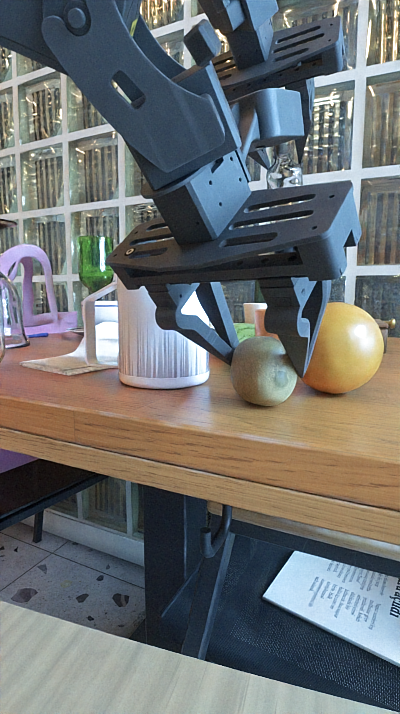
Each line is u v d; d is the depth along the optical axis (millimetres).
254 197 216
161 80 146
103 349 526
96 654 211
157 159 165
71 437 272
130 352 321
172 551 624
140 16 172
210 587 351
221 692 190
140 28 175
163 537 628
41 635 222
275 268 188
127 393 307
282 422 237
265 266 191
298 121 238
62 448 278
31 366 413
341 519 198
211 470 227
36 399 286
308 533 293
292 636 433
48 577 1154
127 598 1076
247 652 408
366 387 332
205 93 159
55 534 1364
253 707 183
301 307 199
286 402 283
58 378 362
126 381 328
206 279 219
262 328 402
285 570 528
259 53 335
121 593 1095
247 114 223
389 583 513
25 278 941
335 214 166
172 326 256
